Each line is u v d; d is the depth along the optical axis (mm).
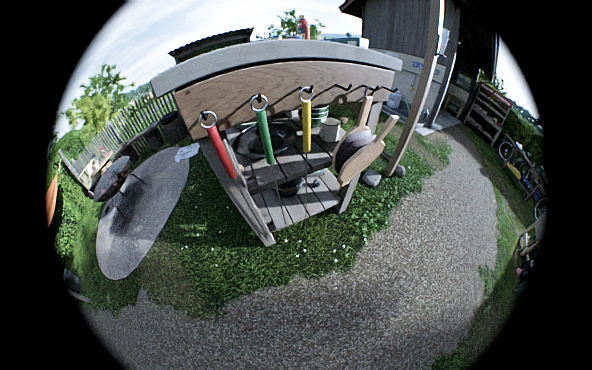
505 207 626
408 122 723
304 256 745
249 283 648
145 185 1194
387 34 1462
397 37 1344
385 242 751
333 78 254
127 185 1240
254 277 671
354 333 445
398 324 423
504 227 479
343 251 745
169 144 1822
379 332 421
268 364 350
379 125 1741
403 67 1673
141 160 1659
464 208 797
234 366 317
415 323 393
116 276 460
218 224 885
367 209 913
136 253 659
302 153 520
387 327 429
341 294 594
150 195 1080
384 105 2184
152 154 1711
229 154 307
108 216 857
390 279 602
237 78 187
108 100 3324
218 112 215
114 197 1078
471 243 579
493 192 832
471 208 778
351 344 406
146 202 1018
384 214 876
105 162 1025
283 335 467
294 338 456
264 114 228
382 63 248
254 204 476
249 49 155
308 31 428
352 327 469
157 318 392
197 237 803
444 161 1218
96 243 571
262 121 235
